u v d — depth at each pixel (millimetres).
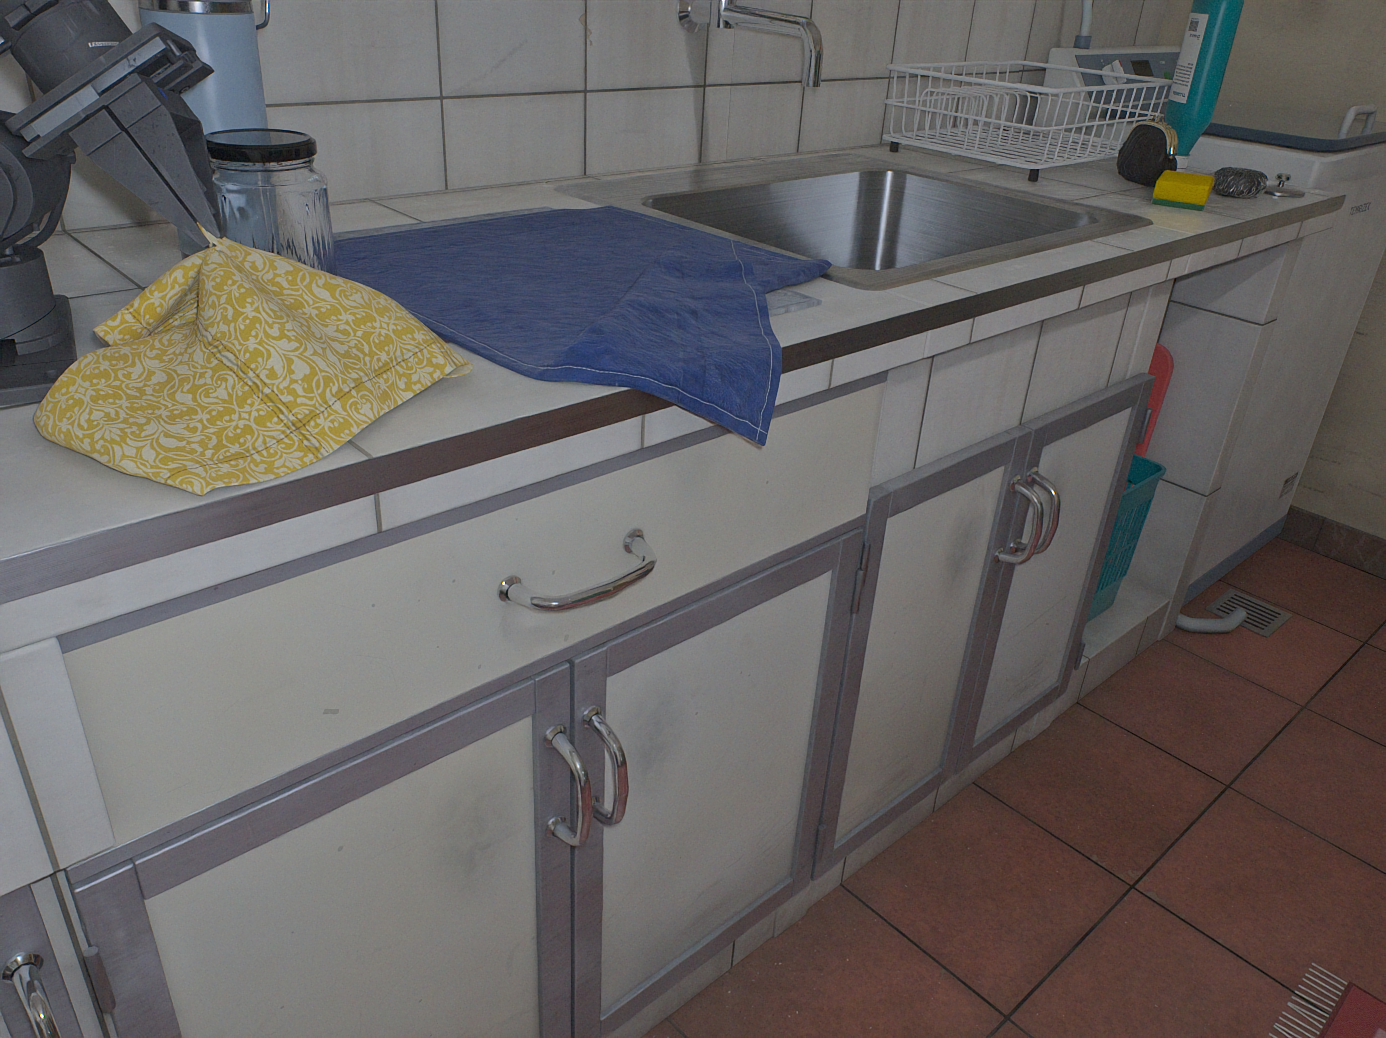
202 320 614
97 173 967
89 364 581
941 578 1180
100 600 517
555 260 947
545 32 1220
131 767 579
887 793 1310
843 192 1468
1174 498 1808
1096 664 1727
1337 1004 1243
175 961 660
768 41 1457
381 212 1099
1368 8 1911
